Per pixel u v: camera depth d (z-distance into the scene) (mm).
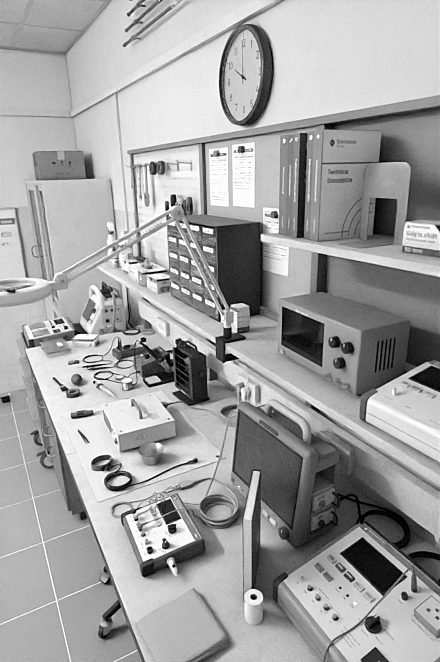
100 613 2006
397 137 1036
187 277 1700
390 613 896
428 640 840
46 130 3669
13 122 3547
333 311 1080
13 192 3681
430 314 1042
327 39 1190
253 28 1397
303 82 1297
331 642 866
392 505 1282
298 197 1074
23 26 2899
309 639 917
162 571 1115
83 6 2595
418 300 1064
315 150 992
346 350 968
